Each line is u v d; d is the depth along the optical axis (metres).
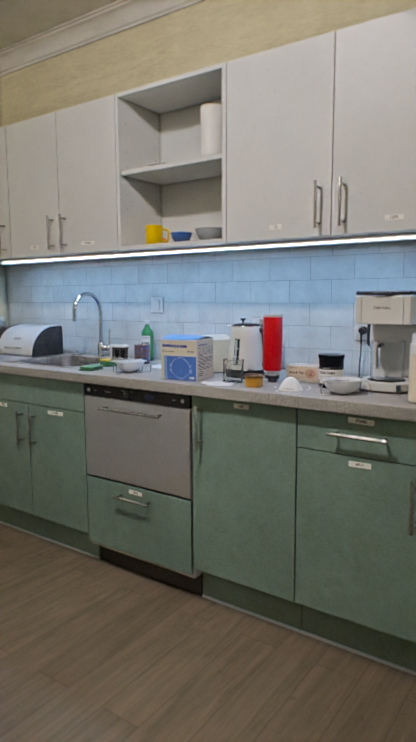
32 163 2.967
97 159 2.699
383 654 1.937
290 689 1.814
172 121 2.789
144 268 3.027
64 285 3.402
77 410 2.603
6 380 2.889
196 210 2.765
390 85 1.898
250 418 2.066
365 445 1.825
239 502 2.135
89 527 2.639
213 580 2.333
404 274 2.253
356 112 1.972
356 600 1.903
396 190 1.924
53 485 2.763
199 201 2.749
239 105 2.232
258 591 2.209
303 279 2.506
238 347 2.309
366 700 1.762
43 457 2.784
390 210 1.942
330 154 2.042
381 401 1.799
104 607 2.299
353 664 1.935
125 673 1.895
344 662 1.946
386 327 2.081
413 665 1.880
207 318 2.826
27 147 2.976
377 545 1.839
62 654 1.998
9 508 3.107
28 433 2.762
